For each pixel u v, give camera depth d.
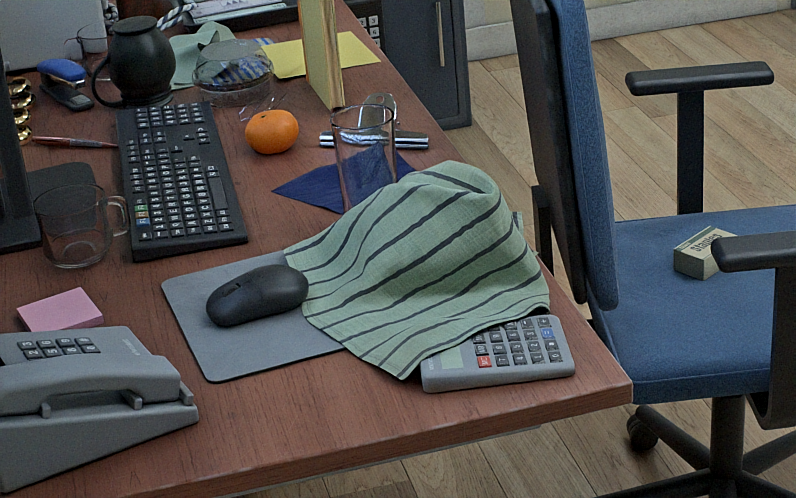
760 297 1.981
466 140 3.686
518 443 2.527
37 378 1.253
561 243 1.877
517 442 2.530
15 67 2.227
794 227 2.149
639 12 4.241
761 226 2.162
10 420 1.243
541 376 1.355
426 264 1.486
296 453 1.290
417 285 1.506
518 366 1.357
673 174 3.414
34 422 1.252
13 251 1.689
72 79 2.053
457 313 1.477
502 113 3.821
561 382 1.354
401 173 1.773
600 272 1.787
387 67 2.114
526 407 1.325
